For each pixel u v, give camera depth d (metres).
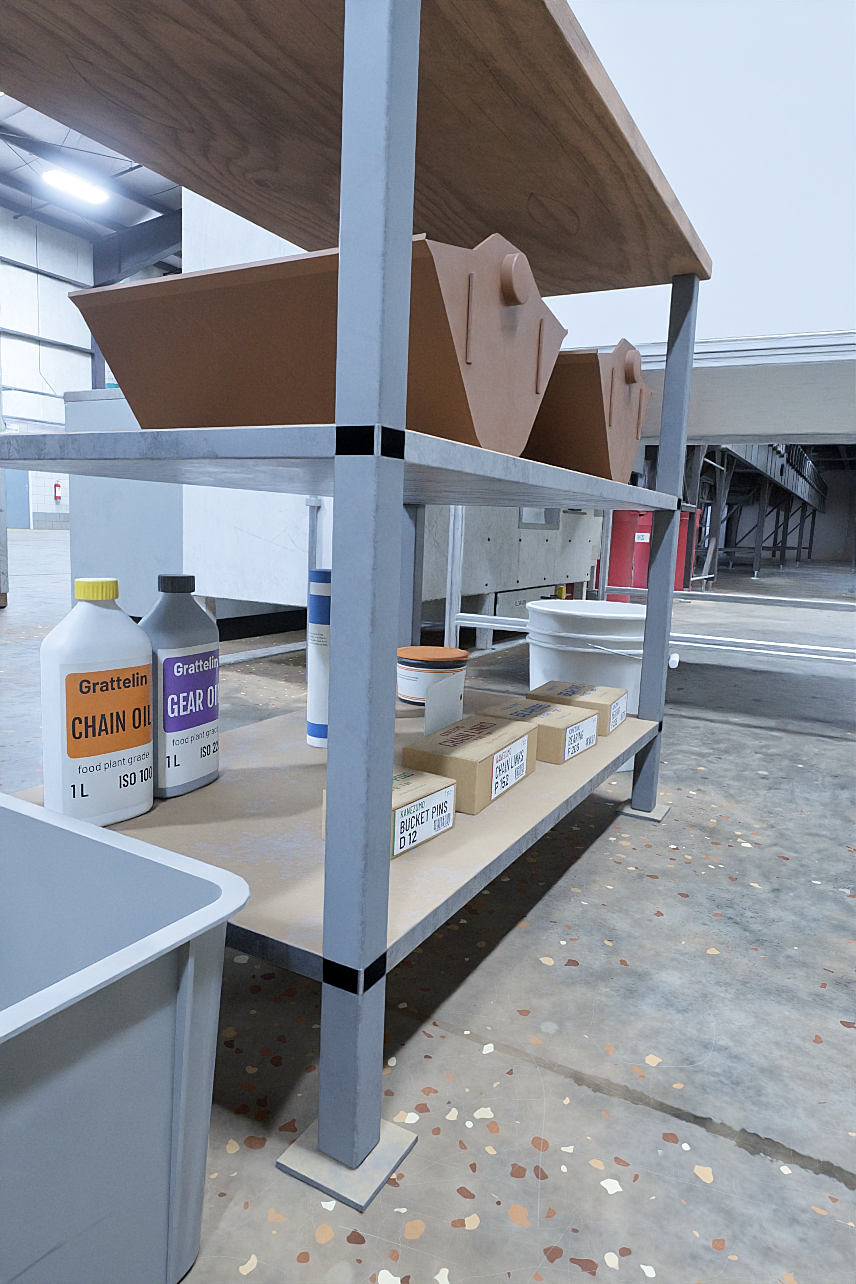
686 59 1.834
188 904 0.497
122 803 0.776
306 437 0.518
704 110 1.828
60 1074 0.379
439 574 2.608
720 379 2.205
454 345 0.630
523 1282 0.492
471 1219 0.535
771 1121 0.637
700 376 2.176
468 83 0.713
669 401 1.234
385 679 0.529
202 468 0.668
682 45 1.835
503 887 1.034
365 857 0.532
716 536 6.672
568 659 1.526
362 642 0.513
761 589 7.542
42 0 0.621
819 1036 0.749
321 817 0.814
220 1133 0.601
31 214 18.653
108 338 0.793
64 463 0.678
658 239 1.069
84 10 0.632
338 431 0.505
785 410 2.682
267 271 0.657
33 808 0.590
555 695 1.223
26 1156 0.370
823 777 1.577
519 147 0.828
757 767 1.627
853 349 1.759
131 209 18.850
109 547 2.939
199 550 2.380
